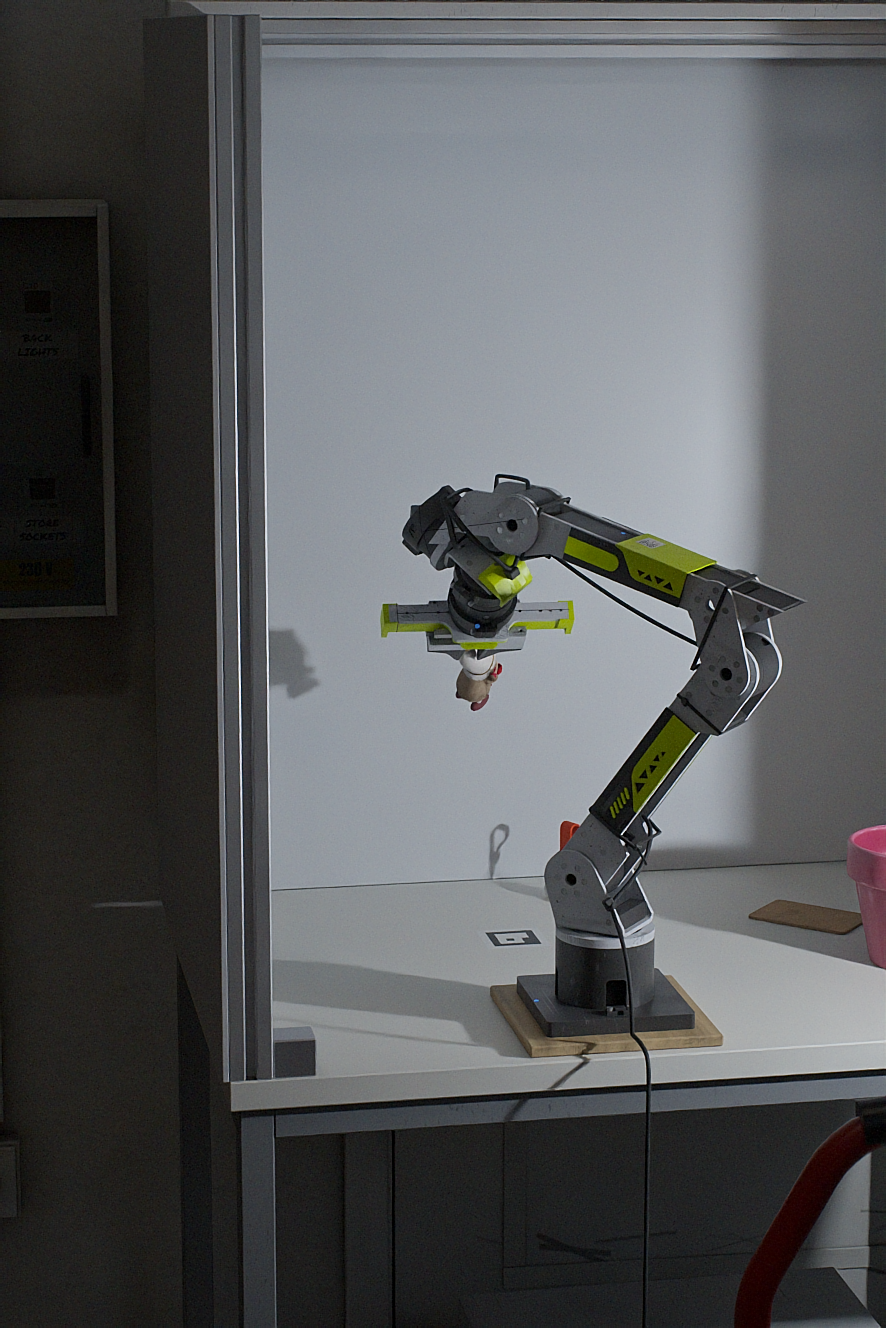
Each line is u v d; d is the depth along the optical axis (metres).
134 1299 3.471
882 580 3.311
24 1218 3.430
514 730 3.267
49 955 3.370
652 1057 2.726
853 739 3.344
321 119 3.090
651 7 2.904
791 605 2.655
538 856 3.302
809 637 3.309
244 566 2.569
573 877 2.787
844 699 3.332
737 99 3.168
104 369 3.131
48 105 3.175
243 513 2.560
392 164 3.114
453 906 3.193
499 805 3.281
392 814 3.260
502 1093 2.706
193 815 2.824
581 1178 3.524
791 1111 3.546
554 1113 2.730
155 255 2.994
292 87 3.078
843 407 3.261
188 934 2.919
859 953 3.031
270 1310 2.718
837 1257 3.590
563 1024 2.739
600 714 3.282
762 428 3.249
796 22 3.123
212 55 2.466
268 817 2.610
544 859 3.304
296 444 3.156
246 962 2.644
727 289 3.209
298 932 3.100
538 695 3.264
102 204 3.112
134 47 3.176
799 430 3.257
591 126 3.145
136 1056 3.410
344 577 3.195
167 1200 3.451
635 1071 2.726
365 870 3.268
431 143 3.117
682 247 3.190
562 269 3.171
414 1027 2.803
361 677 3.222
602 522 2.751
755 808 3.339
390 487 3.184
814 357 3.243
